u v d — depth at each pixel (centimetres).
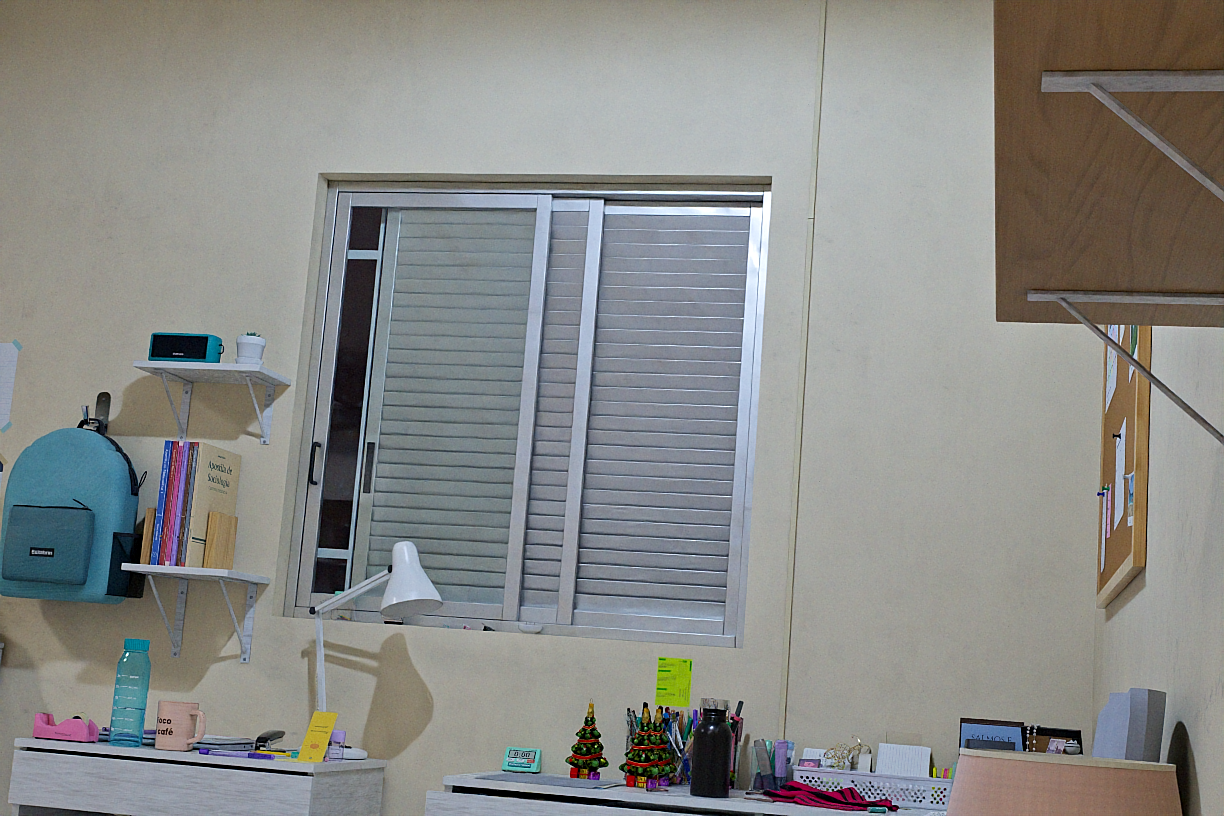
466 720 377.9
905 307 372.9
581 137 395.9
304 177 409.3
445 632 382.4
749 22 392.0
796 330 377.2
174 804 341.2
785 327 377.9
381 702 382.7
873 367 372.1
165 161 418.1
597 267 399.0
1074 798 117.0
